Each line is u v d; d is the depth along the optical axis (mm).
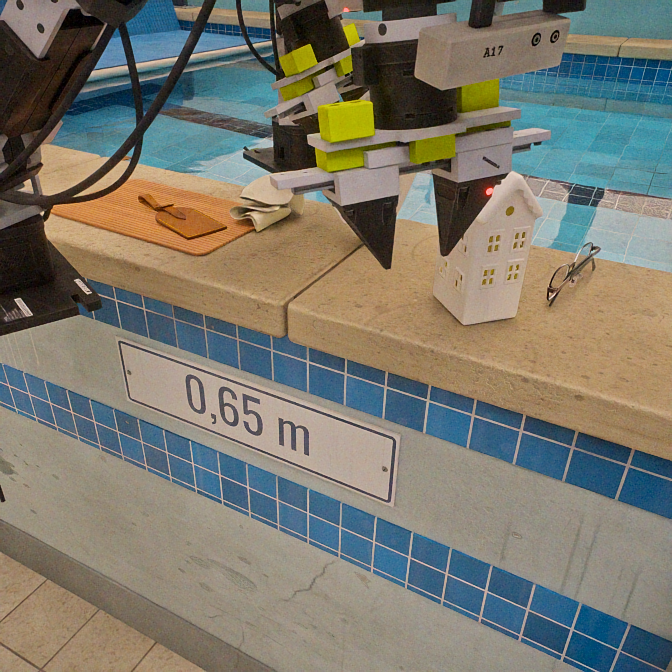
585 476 600
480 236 567
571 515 632
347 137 390
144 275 735
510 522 674
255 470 842
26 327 592
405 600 820
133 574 1164
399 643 869
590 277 718
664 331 618
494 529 690
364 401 691
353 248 784
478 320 618
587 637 693
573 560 657
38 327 938
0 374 1051
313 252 762
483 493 674
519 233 579
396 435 690
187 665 1199
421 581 783
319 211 883
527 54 349
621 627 663
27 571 1370
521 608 721
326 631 943
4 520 1334
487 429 629
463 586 750
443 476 690
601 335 609
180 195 913
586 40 2683
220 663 1145
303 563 892
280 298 661
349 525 800
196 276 701
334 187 419
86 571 1241
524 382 559
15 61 482
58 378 977
